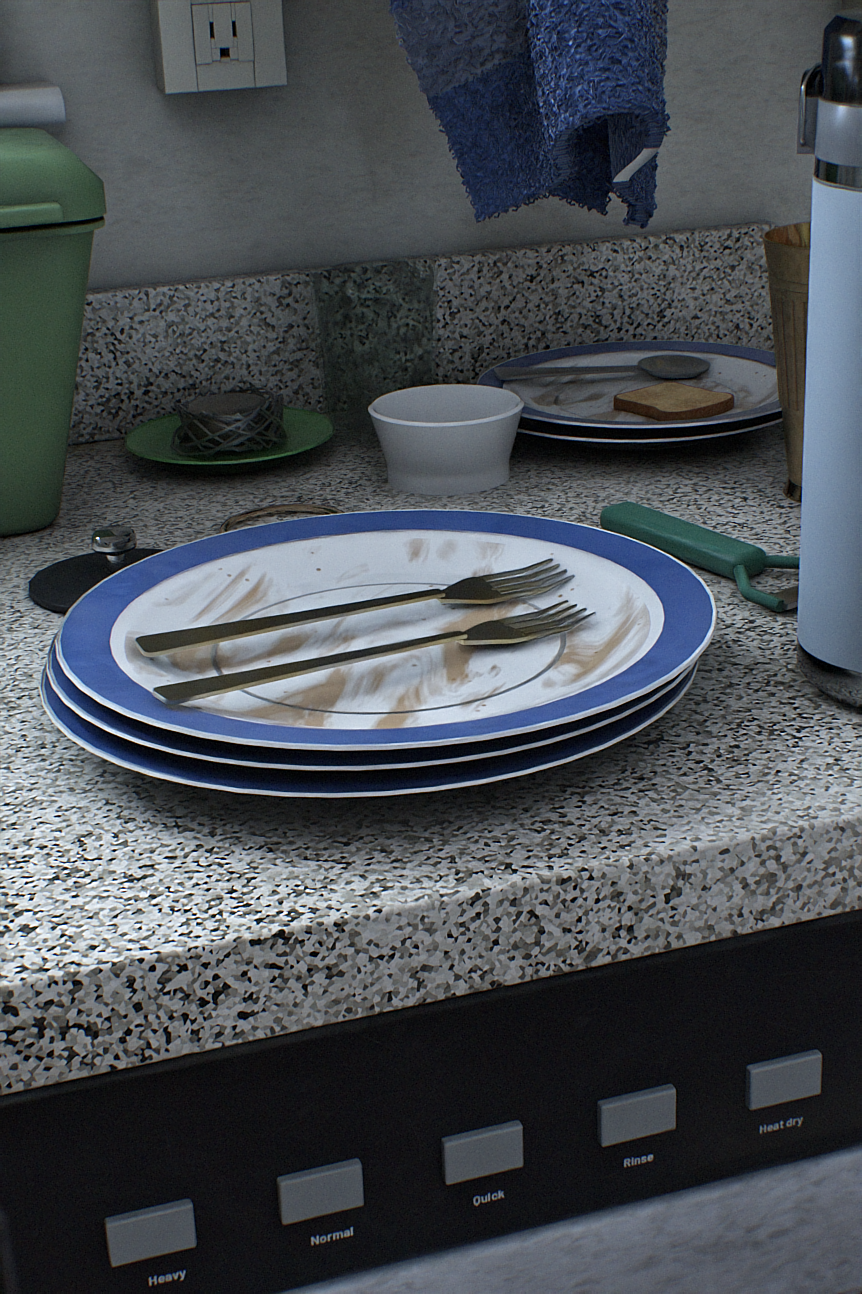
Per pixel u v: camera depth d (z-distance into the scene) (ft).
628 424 3.493
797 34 4.089
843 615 2.463
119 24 3.648
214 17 3.587
